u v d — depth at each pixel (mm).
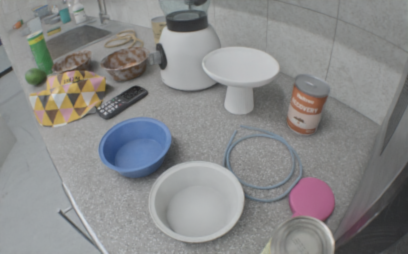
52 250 1186
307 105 392
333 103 505
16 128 2158
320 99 374
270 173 389
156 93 603
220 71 481
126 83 660
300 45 530
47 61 770
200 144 458
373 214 145
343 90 490
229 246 307
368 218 154
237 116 505
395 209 119
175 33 510
